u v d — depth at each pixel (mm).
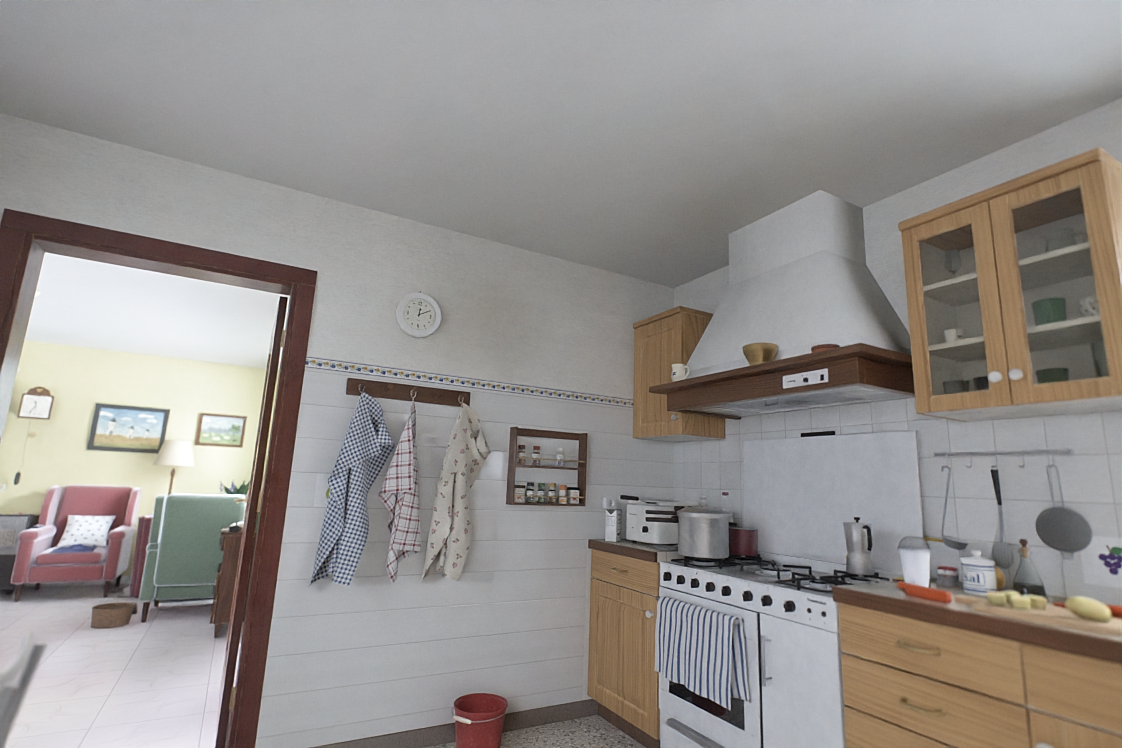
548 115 2037
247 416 6674
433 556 2613
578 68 1802
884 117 1976
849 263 2459
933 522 2159
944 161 2218
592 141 2180
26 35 1756
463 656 2692
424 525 2695
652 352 3309
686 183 2452
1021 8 1519
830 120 2003
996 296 1786
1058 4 1502
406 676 2554
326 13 1627
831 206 2482
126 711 2796
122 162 2320
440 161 2359
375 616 2528
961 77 1775
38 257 2220
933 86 1818
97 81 1953
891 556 2231
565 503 3031
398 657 2549
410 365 2785
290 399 2486
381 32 1688
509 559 2879
